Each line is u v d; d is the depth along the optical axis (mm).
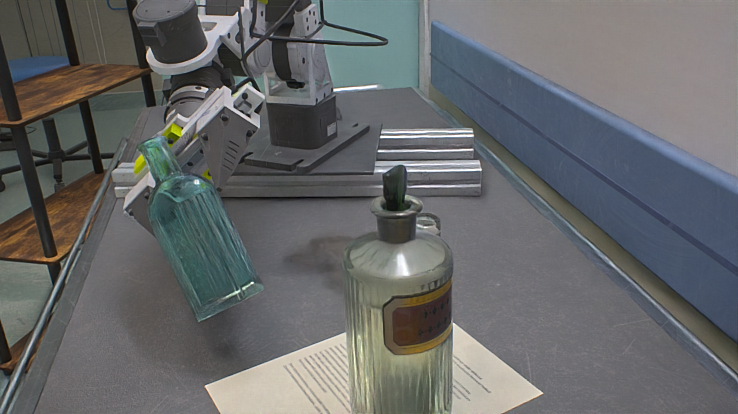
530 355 620
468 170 940
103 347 655
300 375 603
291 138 995
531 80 1044
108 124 4113
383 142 1090
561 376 592
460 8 1409
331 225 883
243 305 713
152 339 664
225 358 631
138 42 2003
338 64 1725
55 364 634
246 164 969
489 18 1252
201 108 651
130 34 4265
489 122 1243
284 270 778
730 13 644
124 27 4243
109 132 3965
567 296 709
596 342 635
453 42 1406
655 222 760
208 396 584
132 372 618
